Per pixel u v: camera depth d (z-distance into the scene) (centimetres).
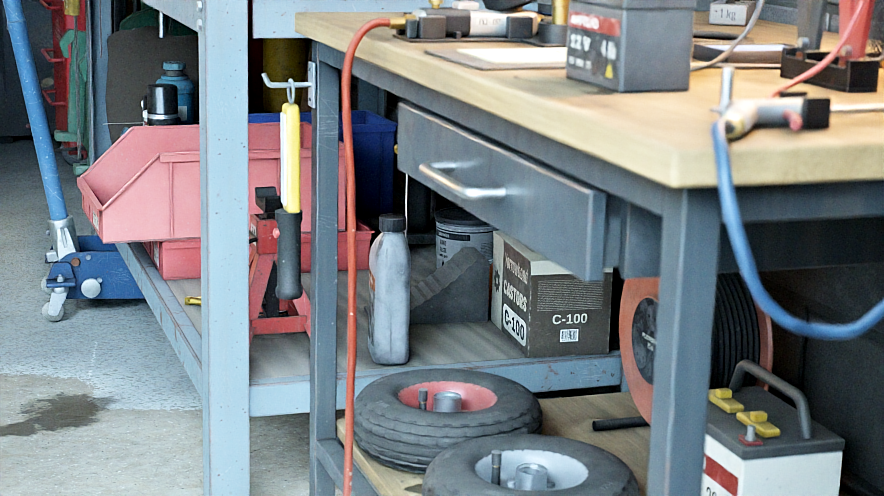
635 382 212.4
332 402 216.6
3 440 263.7
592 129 117.2
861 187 112.6
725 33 182.3
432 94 159.8
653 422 114.3
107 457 257.3
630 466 204.9
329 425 217.3
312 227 211.9
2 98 544.3
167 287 280.9
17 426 270.6
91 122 361.7
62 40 430.1
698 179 105.6
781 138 110.4
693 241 108.9
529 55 155.0
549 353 244.9
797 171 108.0
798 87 139.9
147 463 255.1
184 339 249.4
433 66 152.5
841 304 201.6
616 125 114.4
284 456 259.8
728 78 115.5
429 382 214.6
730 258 128.4
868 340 196.4
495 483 183.9
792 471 171.3
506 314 254.9
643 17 131.5
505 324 255.8
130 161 308.3
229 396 226.0
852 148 109.1
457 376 215.8
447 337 254.3
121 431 269.5
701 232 108.9
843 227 131.4
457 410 207.7
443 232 290.0
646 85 133.1
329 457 210.4
